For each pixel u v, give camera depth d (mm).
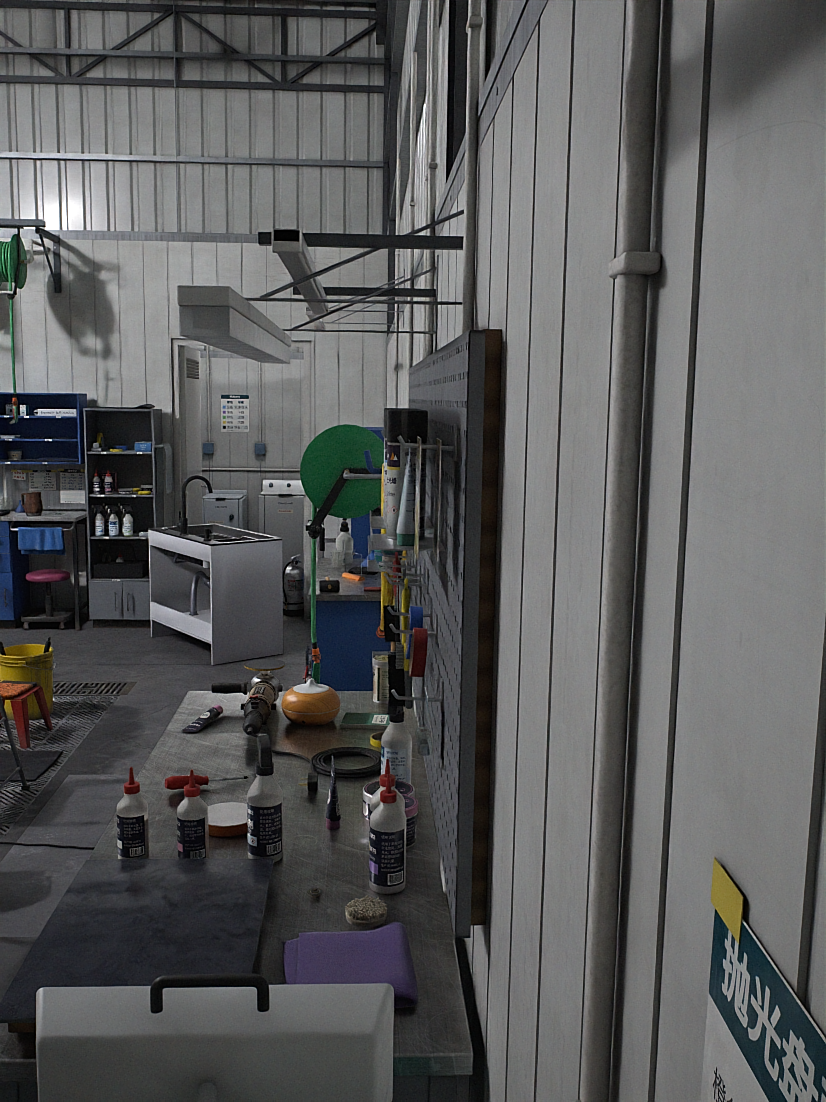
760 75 469
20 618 8009
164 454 8147
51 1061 1135
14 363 7367
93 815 4425
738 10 497
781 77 445
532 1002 1068
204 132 10693
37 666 5676
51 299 7930
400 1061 1428
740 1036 477
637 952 666
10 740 4656
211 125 10660
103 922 1675
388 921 1792
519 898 1161
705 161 556
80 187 10688
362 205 10852
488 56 2236
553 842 960
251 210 10828
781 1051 431
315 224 10857
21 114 10554
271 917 1799
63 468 8094
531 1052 1071
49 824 4325
